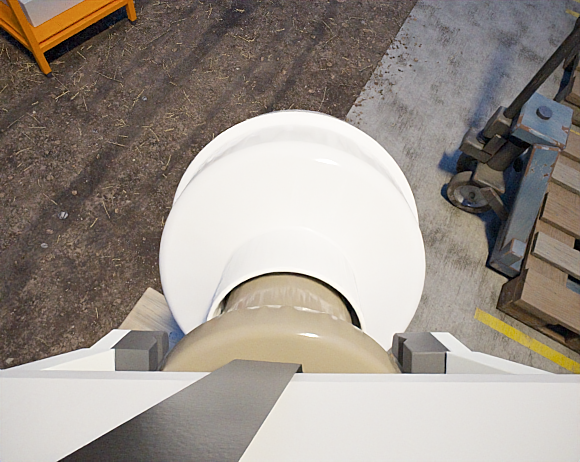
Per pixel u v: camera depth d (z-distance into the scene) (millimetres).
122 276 1315
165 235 159
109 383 60
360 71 1856
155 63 1737
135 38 1789
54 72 1656
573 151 1583
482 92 1879
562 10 2244
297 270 118
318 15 1993
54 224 1369
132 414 52
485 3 2190
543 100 1239
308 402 55
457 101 1834
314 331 83
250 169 146
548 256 1358
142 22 1838
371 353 85
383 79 1841
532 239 1409
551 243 1382
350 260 149
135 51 1754
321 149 146
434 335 109
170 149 1553
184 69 1742
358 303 124
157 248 1372
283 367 64
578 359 1360
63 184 1436
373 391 58
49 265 1305
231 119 1649
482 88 1890
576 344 1331
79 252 1336
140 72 1706
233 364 64
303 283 119
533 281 1310
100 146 1522
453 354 95
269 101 1713
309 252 130
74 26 1596
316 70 1825
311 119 176
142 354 98
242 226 148
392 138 1694
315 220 146
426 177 1624
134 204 1435
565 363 1349
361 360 83
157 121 1602
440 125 1757
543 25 2162
